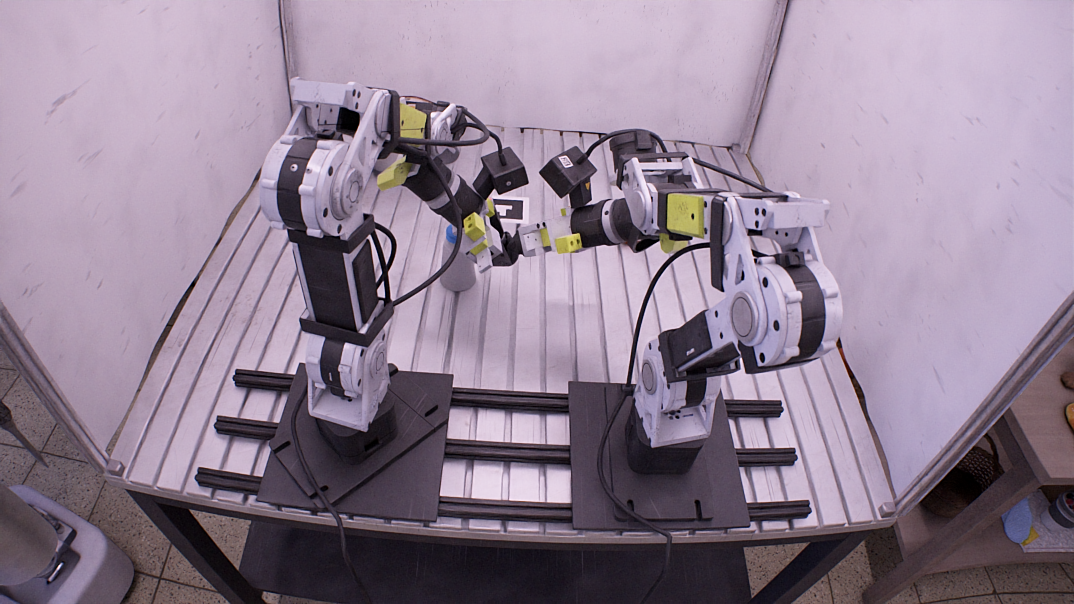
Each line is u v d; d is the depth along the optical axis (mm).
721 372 622
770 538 743
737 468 761
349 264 563
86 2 586
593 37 1300
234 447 756
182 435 758
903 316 803
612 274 1074
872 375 880
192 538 862
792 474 785
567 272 1088
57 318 608
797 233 489
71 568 1156
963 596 1355
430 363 896
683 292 1053
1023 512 1280
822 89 1062
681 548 775
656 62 1334
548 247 799
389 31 1290
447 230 958
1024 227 544
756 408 845
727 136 1461
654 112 1422
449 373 885
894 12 788
